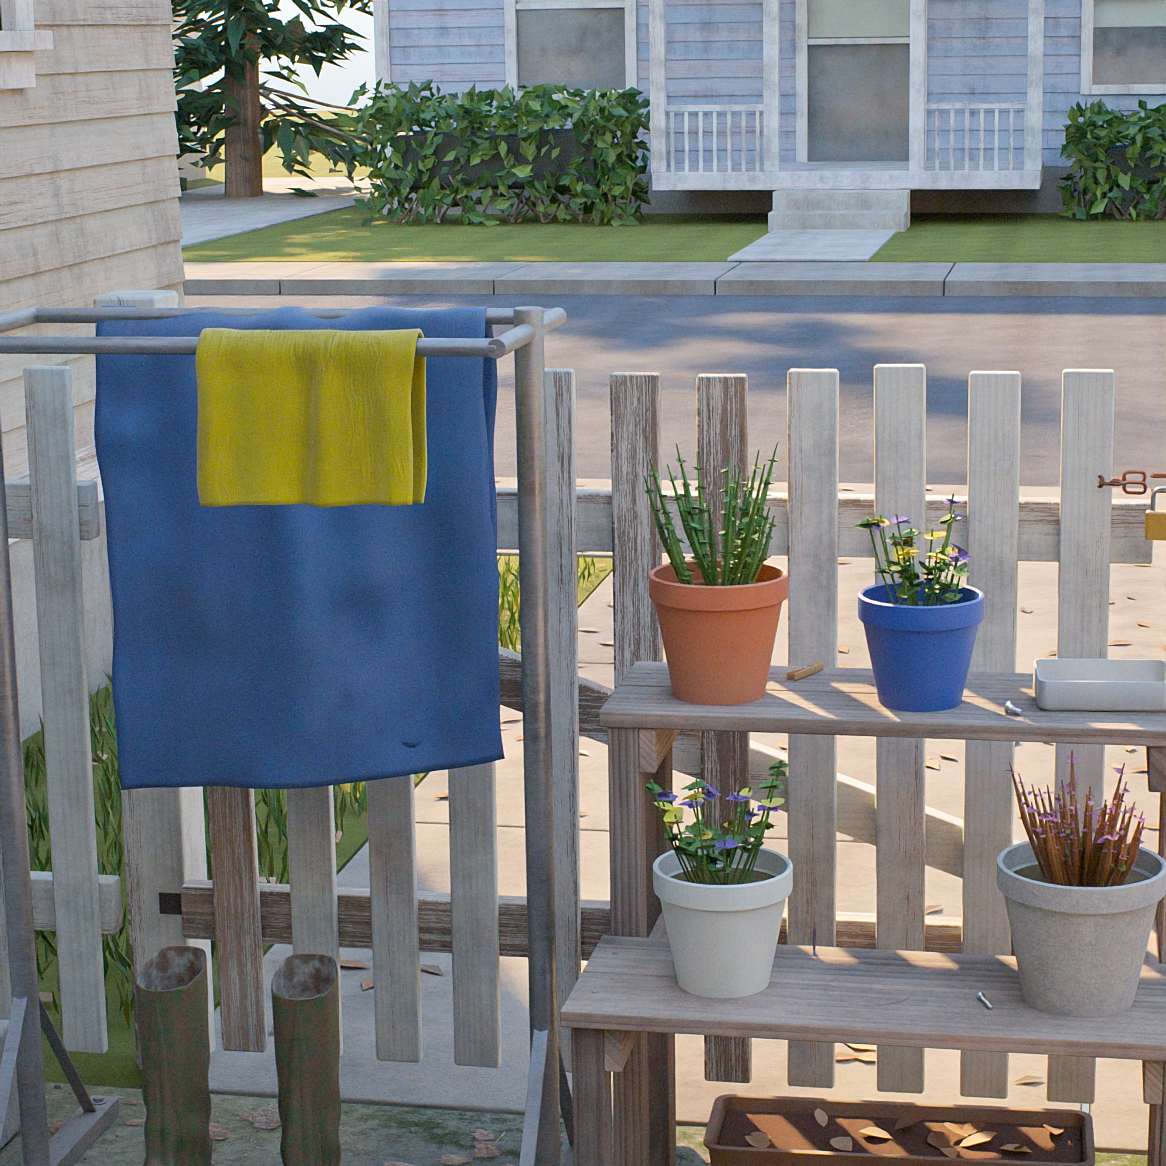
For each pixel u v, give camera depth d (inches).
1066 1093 144.95
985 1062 145.51
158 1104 135.03
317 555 137.31
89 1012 156.10
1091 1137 133.17
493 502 138.69
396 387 121.32
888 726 126.06
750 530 128.19
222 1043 154.89
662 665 137.83
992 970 125.20
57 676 151.88
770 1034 119.25
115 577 140.68
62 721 152.42
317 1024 132.88
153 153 266.96
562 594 144.70
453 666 138.61
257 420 123.07
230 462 123.92
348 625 138.07
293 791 150.42
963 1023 118.58
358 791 218.22
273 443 123.09
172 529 139.54
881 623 126.42
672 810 121.85
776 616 129.48
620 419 141.96
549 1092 134.92
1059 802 120.96
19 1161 146.44
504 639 266.63
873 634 127.44
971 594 129.47
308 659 137.68
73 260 246.82
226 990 153.96
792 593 142.09
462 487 135.73
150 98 265.99
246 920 152.74
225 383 123.12
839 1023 118.87
